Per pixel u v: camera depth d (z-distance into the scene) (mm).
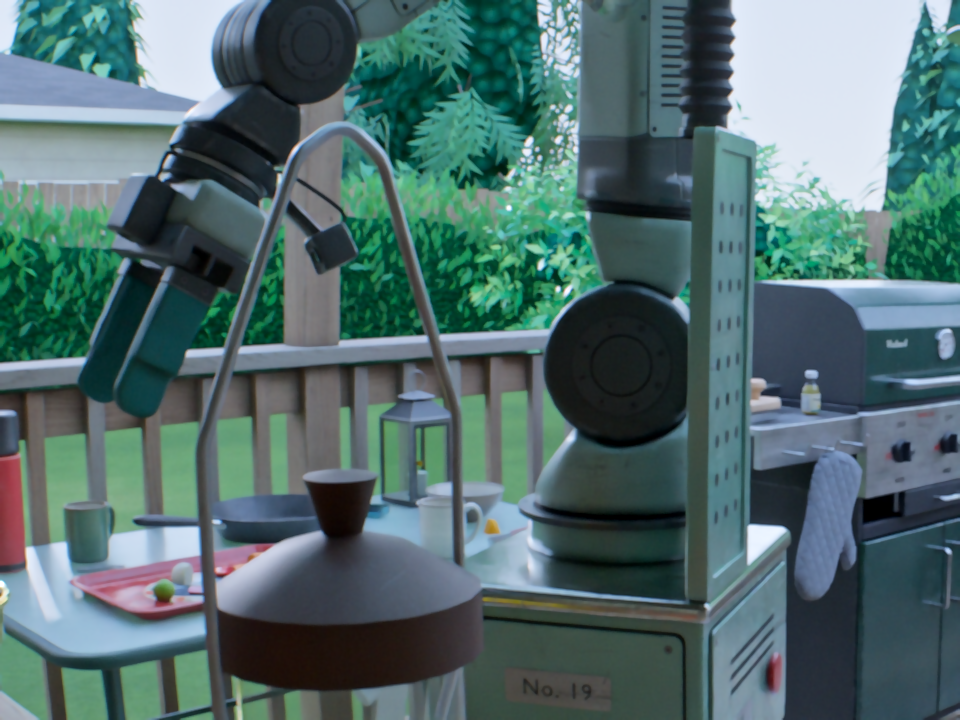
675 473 989
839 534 2975
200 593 1944
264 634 335
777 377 3220
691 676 892
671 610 885
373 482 368
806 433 2939
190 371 2448
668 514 998
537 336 3193
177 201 701
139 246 710
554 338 967
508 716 910
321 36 742
